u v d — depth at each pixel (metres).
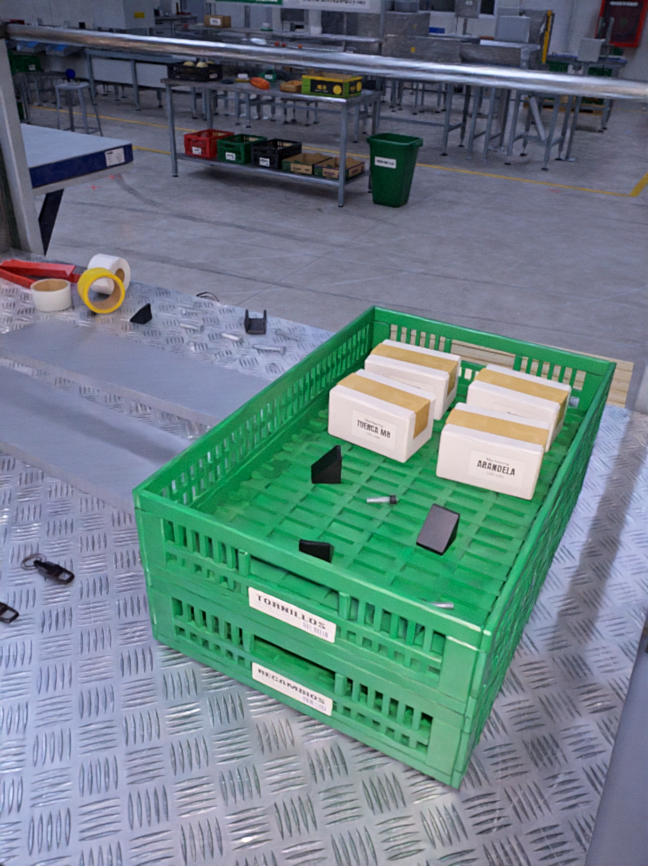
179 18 14.080
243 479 0.976
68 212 5.942
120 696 0.834
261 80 6.193
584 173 7.670
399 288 4.746
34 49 10.078
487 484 0.968
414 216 6.143
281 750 0.783
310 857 0.690
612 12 11.932
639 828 1.856
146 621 0.930
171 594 0.833
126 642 0.900
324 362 1.106
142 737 0.791
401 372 1.105
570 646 0.916
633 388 3.686
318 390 1.115
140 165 7.378
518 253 5.411
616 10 11.730
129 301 1.799
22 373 1.466
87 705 0.822
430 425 1.055
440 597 0.814
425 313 4.412
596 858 1.790
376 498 0.936
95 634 0.909
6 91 1.873
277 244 5.420
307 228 5.772
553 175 7.551
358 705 0.761
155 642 0.901
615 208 6.545
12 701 0.824
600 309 4.548
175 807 0.726
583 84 1.257
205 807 0.727
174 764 0.765
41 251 2.116
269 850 0.694
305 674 0.854
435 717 0.709
